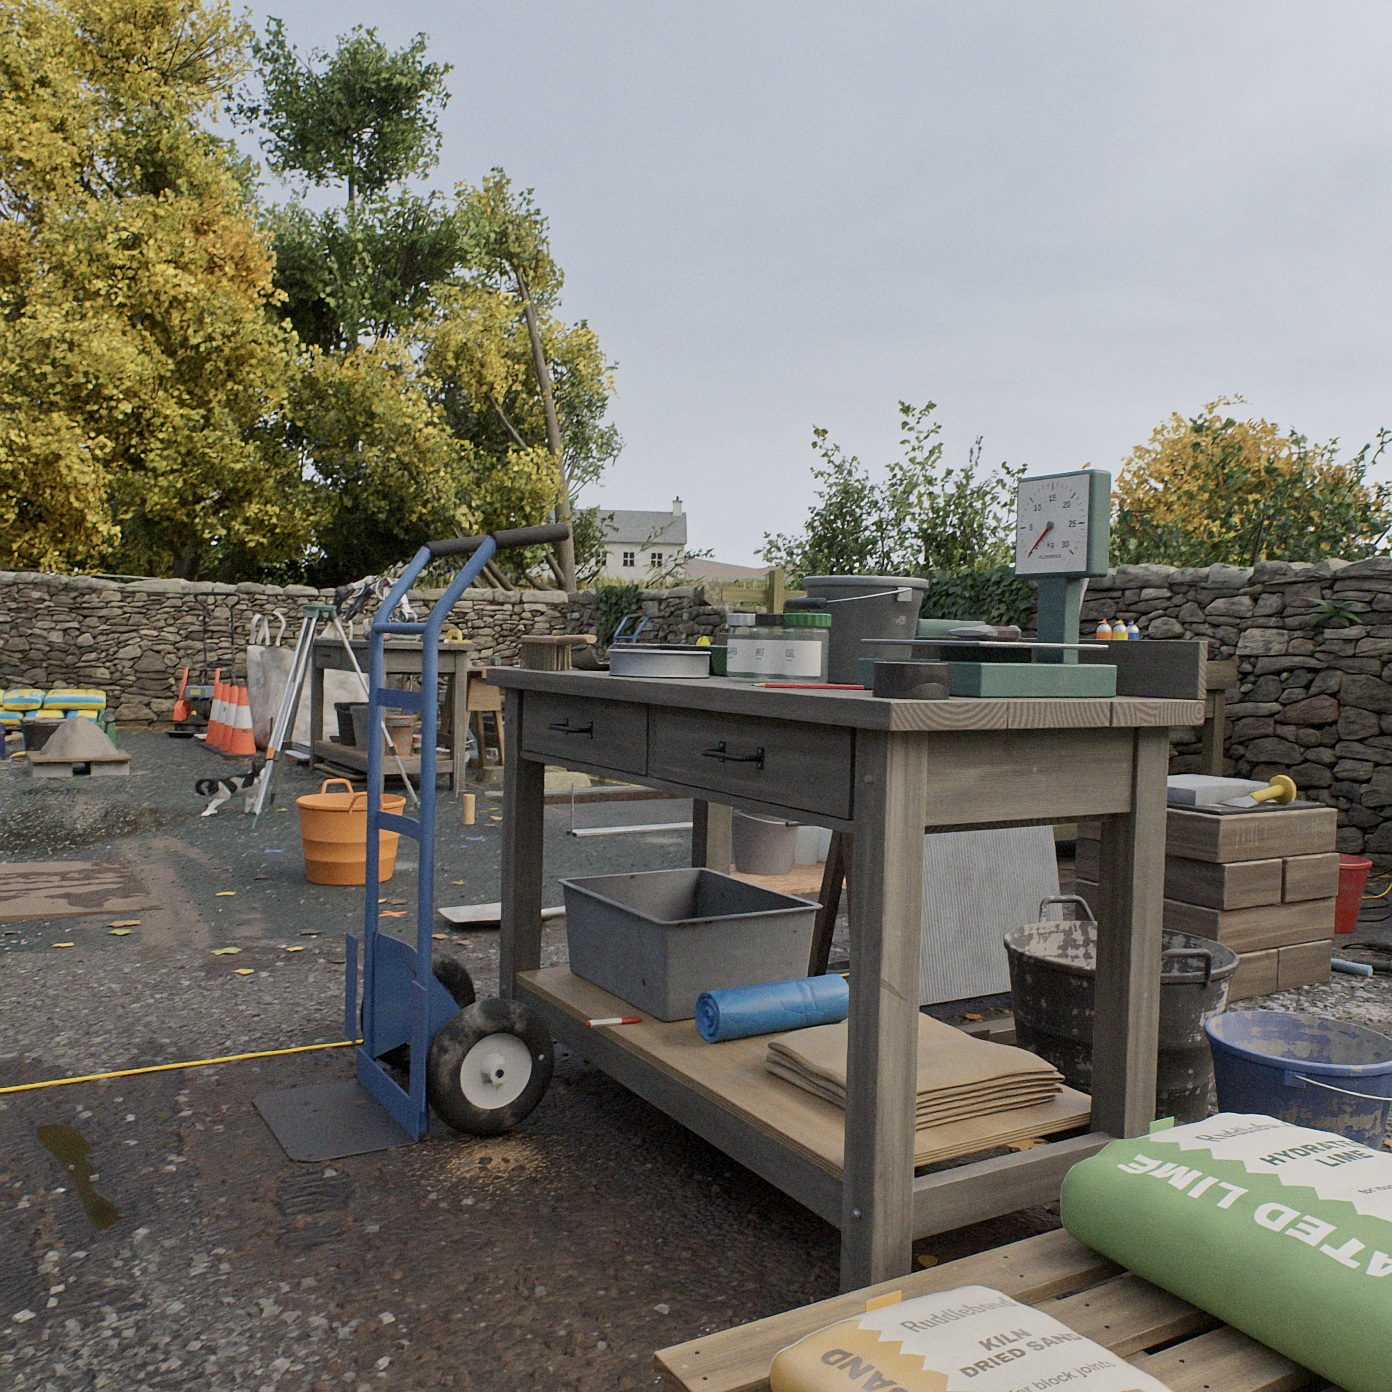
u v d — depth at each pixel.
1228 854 3.402
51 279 17.543
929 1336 1.294
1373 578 5.708
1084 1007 2.444
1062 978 2.465
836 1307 1.518
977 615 7.747
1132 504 44.003
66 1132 2.345
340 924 4.067
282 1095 2.546
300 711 9.740
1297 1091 2.098
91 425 17.805
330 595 12.243
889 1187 1.726
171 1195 2.096
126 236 18.628
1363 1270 1.343
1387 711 5.586
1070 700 1.817
